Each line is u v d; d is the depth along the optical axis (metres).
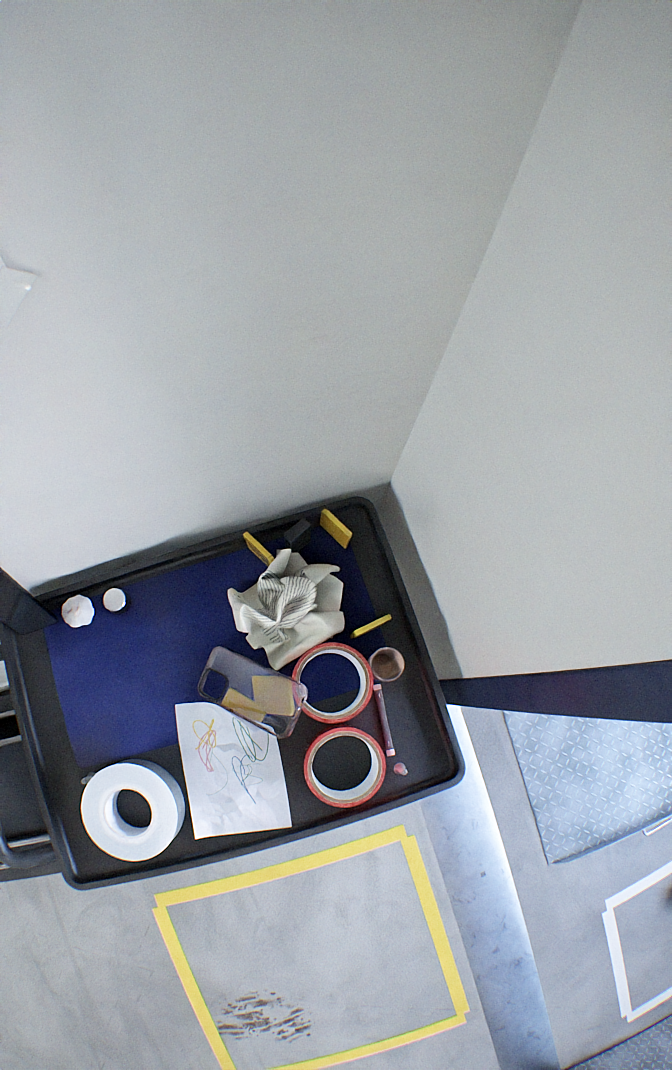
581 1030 1.285
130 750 0.718
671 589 0.278
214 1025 1.324
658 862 1.429
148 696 0.736
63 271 0.257
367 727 0.729
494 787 1.508
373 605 0.768
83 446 0.450
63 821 0.694
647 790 1.432
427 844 1.471
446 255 0.340
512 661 0.562
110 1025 1.313
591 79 0.166
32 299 0.267
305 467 0.670
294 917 1.420
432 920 1.412
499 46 0.167
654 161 0.165
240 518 0.781
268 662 0.747
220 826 0.696
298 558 0.753
